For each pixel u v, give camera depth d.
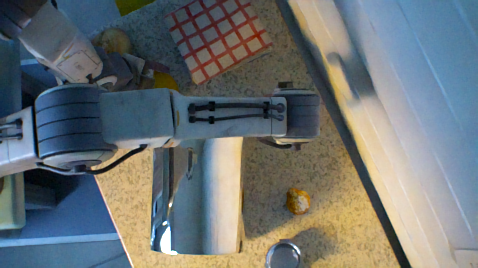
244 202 1.225
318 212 1.320
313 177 1.330
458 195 0.759
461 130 0.651
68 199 2.029
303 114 0.917
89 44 1.027
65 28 0.897
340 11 0.944
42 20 0.864
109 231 2.007
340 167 1.329
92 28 2.334
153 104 0.810
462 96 0.603
